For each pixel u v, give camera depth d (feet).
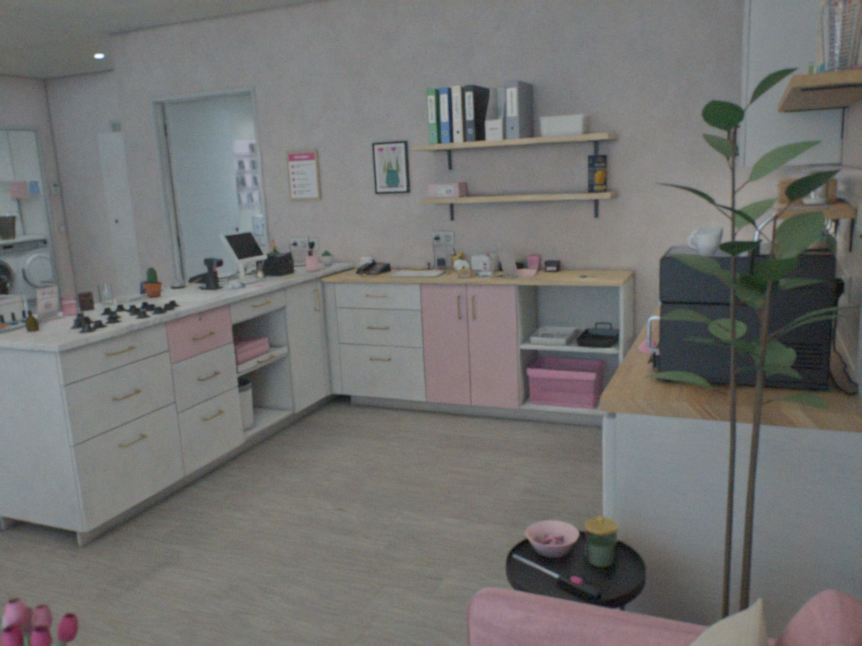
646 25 13.237
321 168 16.467
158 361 11.276
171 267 18.754
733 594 6.118
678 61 13.152
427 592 8.807
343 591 8.920
